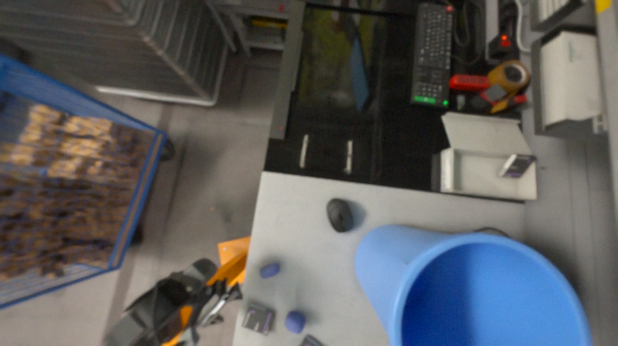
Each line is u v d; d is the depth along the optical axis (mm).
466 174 644
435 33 697
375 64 713
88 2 763
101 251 1236
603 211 464
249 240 1547
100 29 895
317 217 616
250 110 1722
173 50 1072
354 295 585
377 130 676
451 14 717
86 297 1485
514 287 363
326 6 739
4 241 843
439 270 568
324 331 569
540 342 320
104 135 1123
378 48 722
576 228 506
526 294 345
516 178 646
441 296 530
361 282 515
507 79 642
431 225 620
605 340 436
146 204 1593
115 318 1467
